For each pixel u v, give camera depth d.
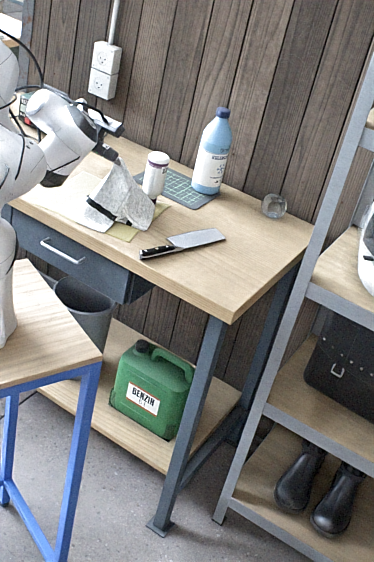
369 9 1.822
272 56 2.016
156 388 2.156
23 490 2.206
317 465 2.267
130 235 1.859
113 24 2.237
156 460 2.160
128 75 2.304
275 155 2.131
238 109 2.139
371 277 1.720
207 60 2.130
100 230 1.840
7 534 2.063
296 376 2.077
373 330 1.692
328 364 1.973
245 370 2.513
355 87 1.924
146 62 2.247
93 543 2.099
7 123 1.498
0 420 2.428
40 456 2.334
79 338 1.475
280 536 2.127
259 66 2.049
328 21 1.892
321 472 2.340
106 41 2.299
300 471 2.219
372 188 1.992
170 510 2.145
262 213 2.129
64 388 2.338
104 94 2.328
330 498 2.168
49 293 1.583
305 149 2.071
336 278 1.775
